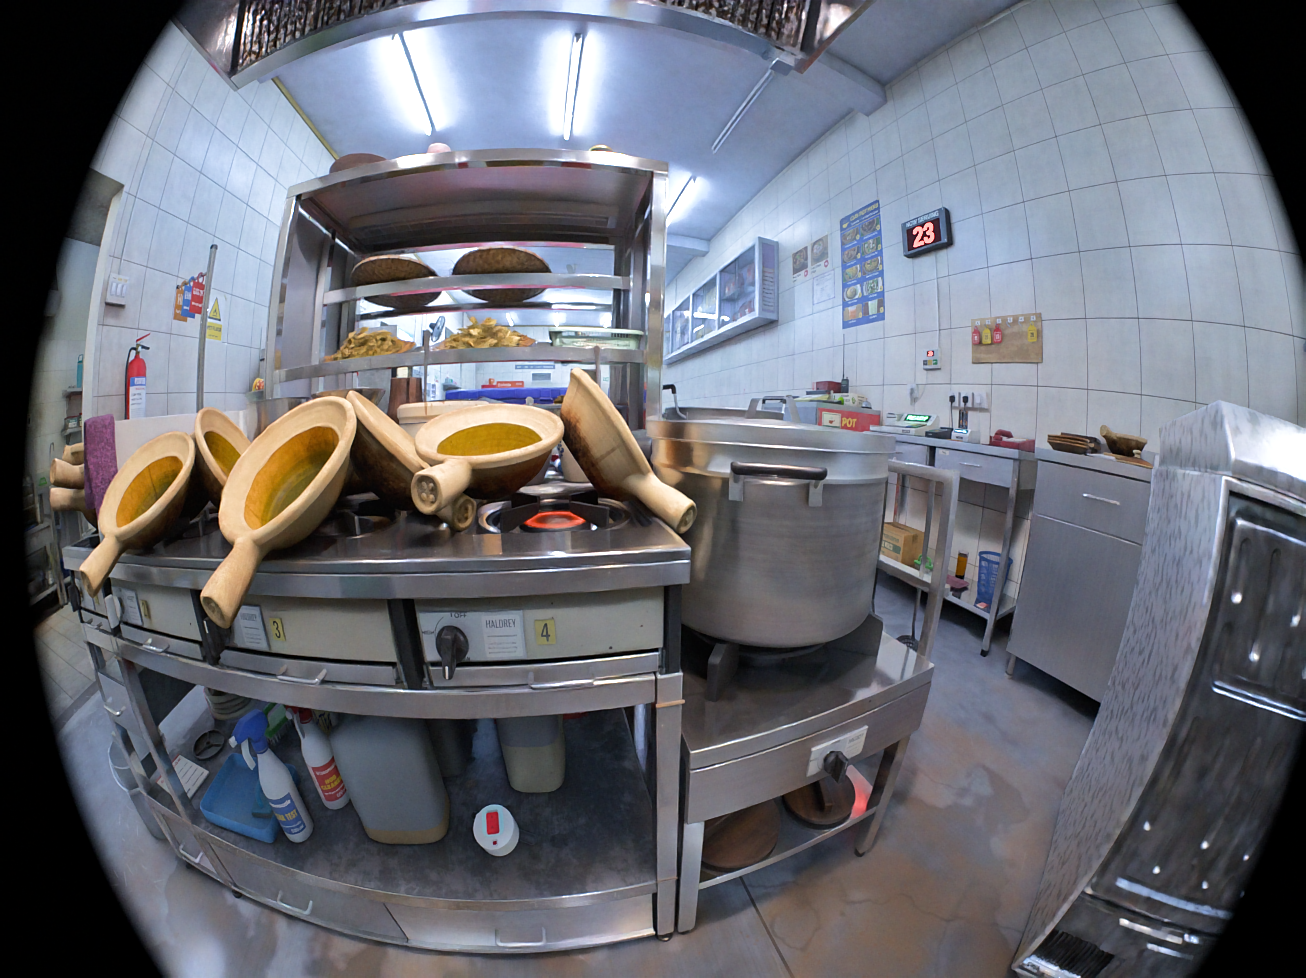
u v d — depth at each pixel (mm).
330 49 955
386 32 1095
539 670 411
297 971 213
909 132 1902
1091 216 918
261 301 1670
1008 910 440
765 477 524
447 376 7637
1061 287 1200
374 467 425
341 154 2166
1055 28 583
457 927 440
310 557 303
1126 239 768
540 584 380
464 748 695
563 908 495
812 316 3337
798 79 2008
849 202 2654
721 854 603
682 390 7015
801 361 3561
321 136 1781
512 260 1085
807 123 2667
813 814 677
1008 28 861
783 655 633
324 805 467
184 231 675
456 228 1204
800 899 640
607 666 435
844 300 2894
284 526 267
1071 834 406
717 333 4823
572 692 422
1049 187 1097
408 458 433
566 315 10054
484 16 1305
